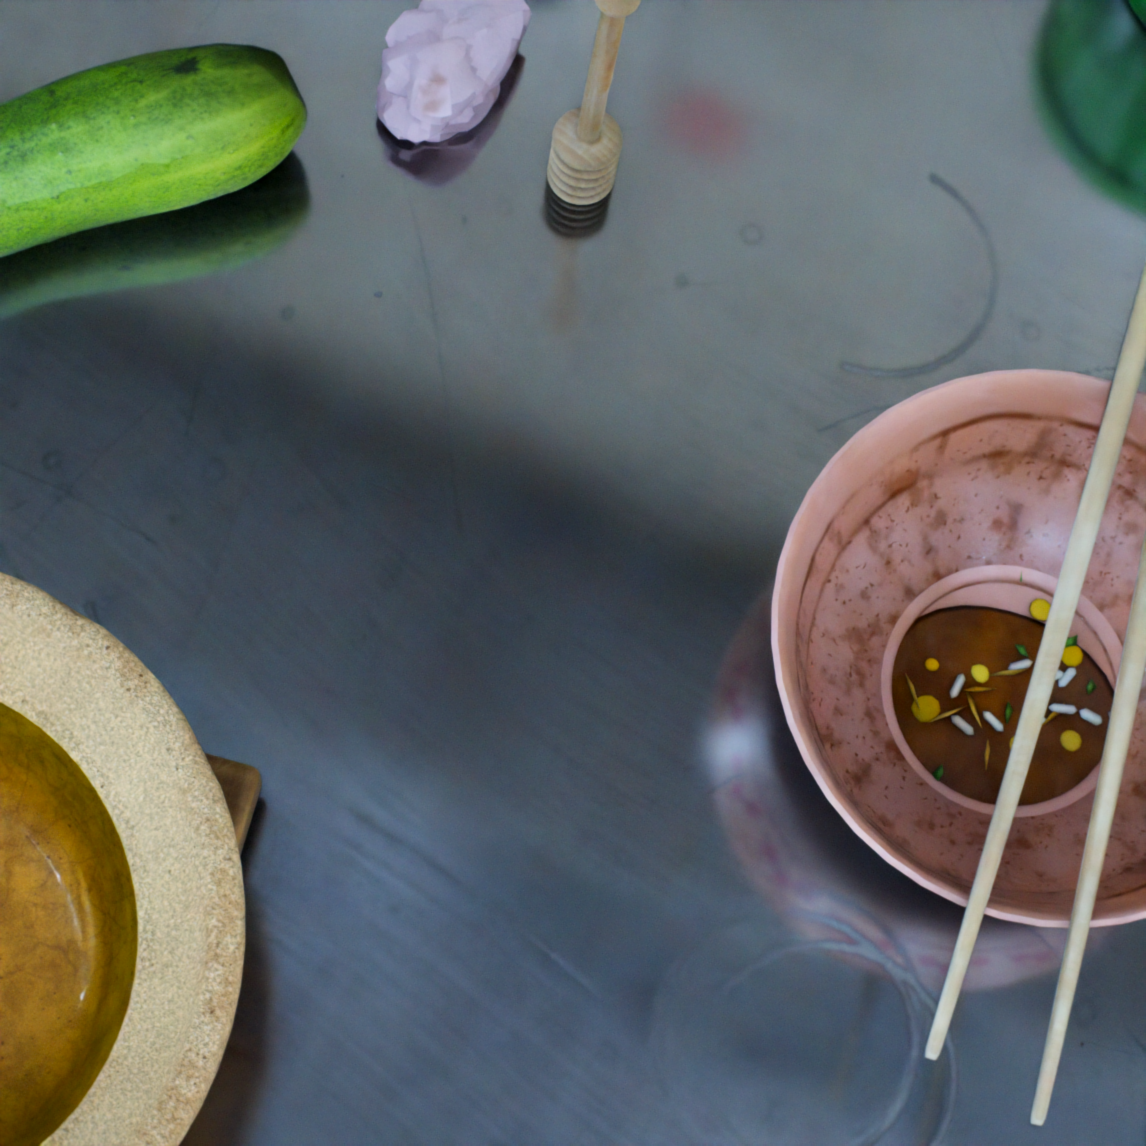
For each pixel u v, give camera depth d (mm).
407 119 680
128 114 640
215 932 539
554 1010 624
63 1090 567
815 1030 627
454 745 643
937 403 619
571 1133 614
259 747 638
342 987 621
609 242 690
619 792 642
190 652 644
